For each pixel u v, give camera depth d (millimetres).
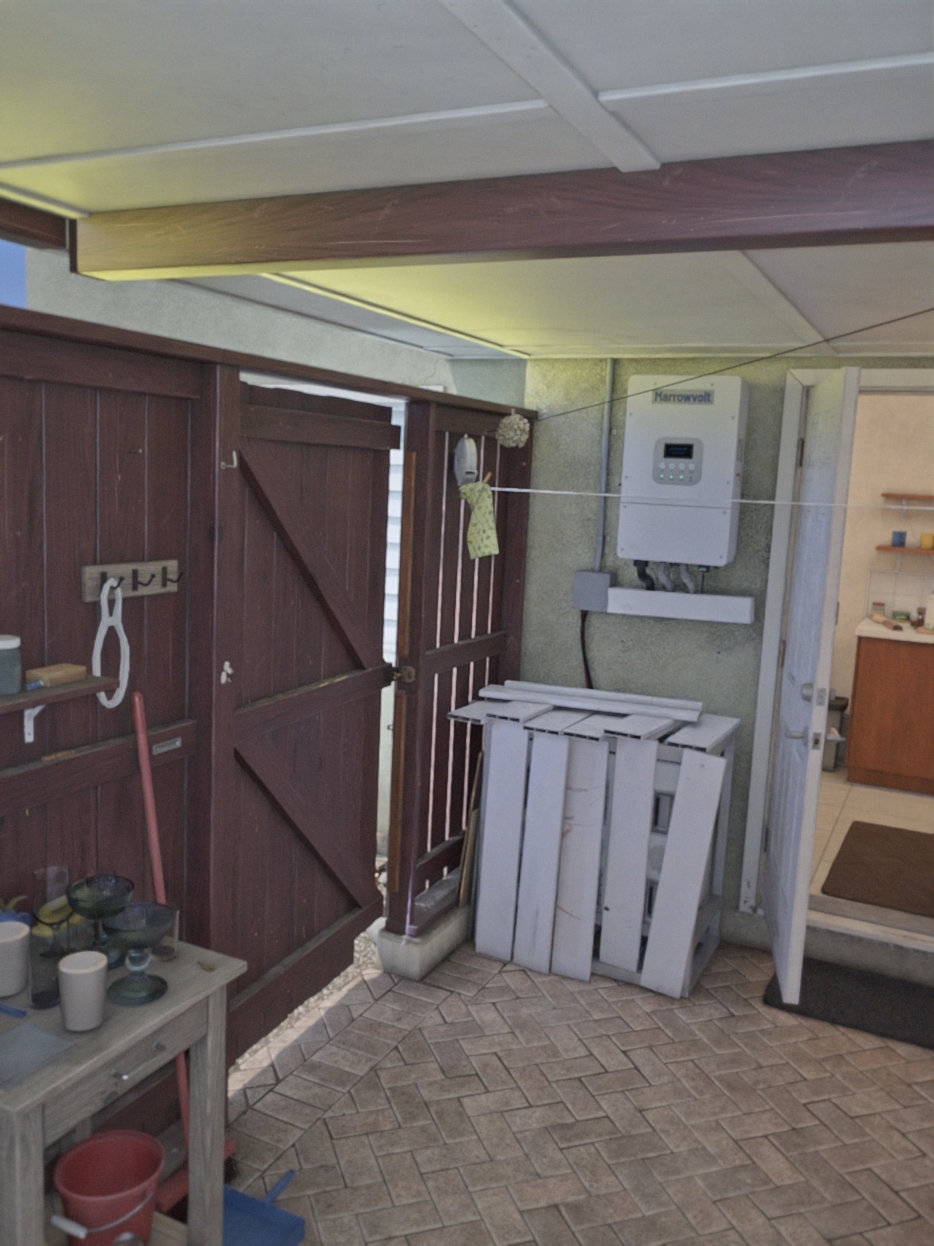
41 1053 1814
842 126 1440
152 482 2509
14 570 2172
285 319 4872
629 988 3814
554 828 3844
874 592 6247
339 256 1911
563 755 3814
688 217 1628
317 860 3417
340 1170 2761
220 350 2520
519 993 3738
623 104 1369
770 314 3030
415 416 3580
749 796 4125
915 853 4818
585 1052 3374
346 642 3417
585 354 4204
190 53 1292
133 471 2449
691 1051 3410
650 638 4258
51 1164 2391
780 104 1369
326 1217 2579
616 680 4342
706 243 1654
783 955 3447
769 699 4050
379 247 1872
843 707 6069
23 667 2219
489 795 3979
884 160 1499
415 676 3690
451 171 1744
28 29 1243
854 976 3952
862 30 1138
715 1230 2600
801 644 3569
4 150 1748
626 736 3690
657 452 3898
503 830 3960
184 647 2675
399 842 3779
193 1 1145
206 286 3015
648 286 2687
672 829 3689
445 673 4067
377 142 1608
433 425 3576
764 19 1123
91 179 1904
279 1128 2914
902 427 6083
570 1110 3068
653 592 4127
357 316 3468
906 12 1091
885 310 2874
